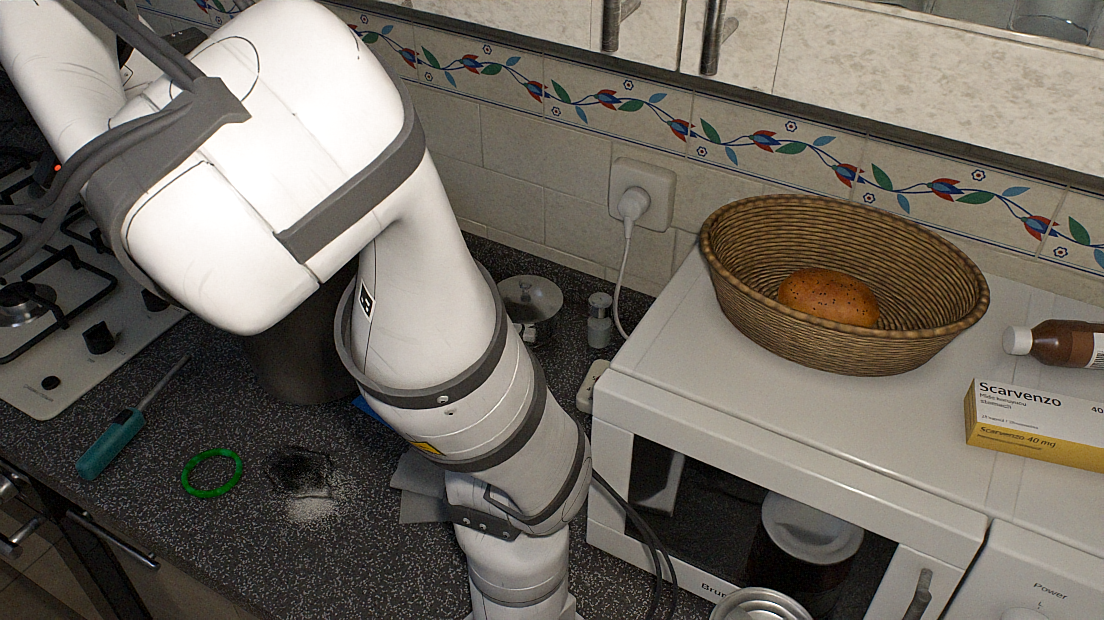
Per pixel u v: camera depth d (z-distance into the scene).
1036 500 0.695
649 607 0.919
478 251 1.334
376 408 0.462
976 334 0.844
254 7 0.295
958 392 0.785
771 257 0.914
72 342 1.218
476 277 0.407
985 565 0.681
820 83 0.579
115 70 0.348
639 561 0.930
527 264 1.296
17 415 1.123
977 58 0.520
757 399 0.780
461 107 1.201
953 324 0.738
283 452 1.078
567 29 0.653
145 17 1.436
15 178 1.542
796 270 0.910
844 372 0.794
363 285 0.423
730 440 0.747
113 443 1.058
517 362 0.482
